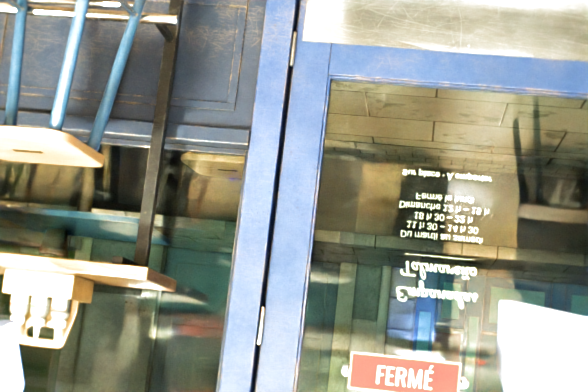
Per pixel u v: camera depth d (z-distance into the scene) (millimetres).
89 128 3180
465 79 3118
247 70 3194
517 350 131
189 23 3242
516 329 131
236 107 3177
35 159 2785
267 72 3165
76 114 3227
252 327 3030
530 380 125
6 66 3280
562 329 115
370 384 2926
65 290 2826
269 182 3103
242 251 3074
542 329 120
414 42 3153
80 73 3250
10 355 136
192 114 3187
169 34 3070
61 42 3275
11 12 2997
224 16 3234
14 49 2898
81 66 3254
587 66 3086
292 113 3155
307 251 3074
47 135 2506
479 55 3126
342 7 3197
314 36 3190
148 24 3255
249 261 3066
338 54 3173
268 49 3178
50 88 3251
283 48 3174
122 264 2739
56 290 2830
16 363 139
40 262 2759
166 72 3103
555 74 3092
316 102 3153
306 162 3123
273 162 3113
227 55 3210
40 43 3282
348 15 3191
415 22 3164
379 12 3182
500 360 141
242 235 3083
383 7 3184
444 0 3167
